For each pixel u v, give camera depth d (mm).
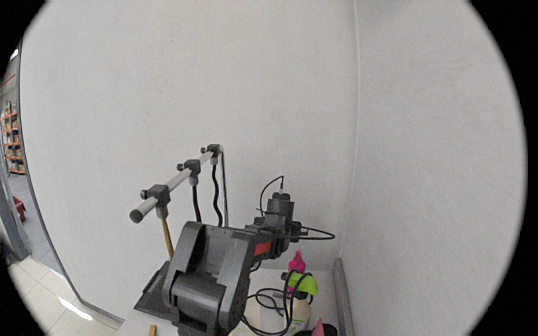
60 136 858
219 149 581
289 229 541
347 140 699
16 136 3986
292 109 696
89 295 1265
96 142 831
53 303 1223
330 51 624
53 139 872
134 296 1117
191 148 778
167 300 238
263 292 677
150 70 713
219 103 720
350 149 706
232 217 836
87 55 719
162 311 570
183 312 231
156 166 819
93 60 723
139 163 826
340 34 602
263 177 774
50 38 708
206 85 707
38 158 936
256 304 629
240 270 238
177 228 890
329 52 626
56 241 1132
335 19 588
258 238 340
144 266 1003
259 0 600
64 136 853
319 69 647
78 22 674
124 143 811
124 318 1258
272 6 602
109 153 836
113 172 860
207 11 629
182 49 679
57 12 660
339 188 749
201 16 637
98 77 743
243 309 257
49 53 734
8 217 1446
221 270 242
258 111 711
